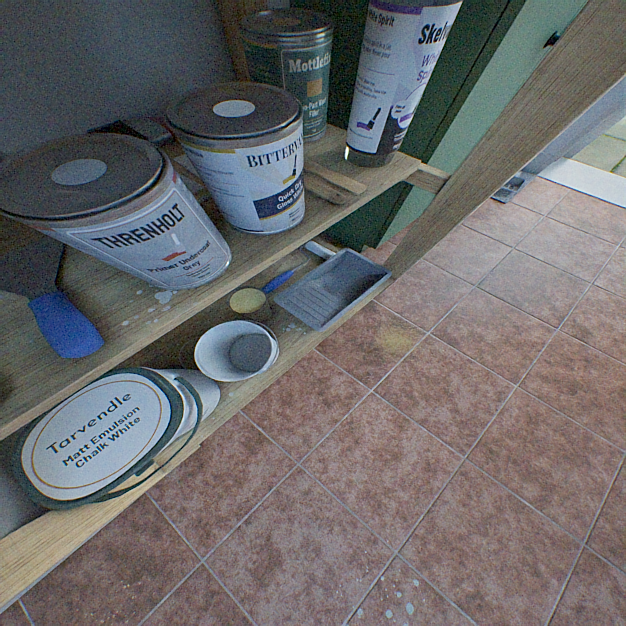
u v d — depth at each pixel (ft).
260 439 1.889
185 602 1.481
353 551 1.594
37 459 0.929
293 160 0.580
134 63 1.003
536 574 1.549
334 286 1.986
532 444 1.887
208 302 0.740
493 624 1.448
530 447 1.878
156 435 0.969
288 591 1.506
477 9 0.833
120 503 1.092
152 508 1.688
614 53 0.547
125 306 0.695
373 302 2.464
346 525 1.654
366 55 0.654
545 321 2.378
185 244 0.540
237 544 1.605
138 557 1.573
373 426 1.938
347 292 1.961
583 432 1.928
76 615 1.453
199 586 1.513
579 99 0.633
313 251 2.100
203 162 0.538
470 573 1.549
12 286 0.703
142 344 0.673
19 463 0.921
